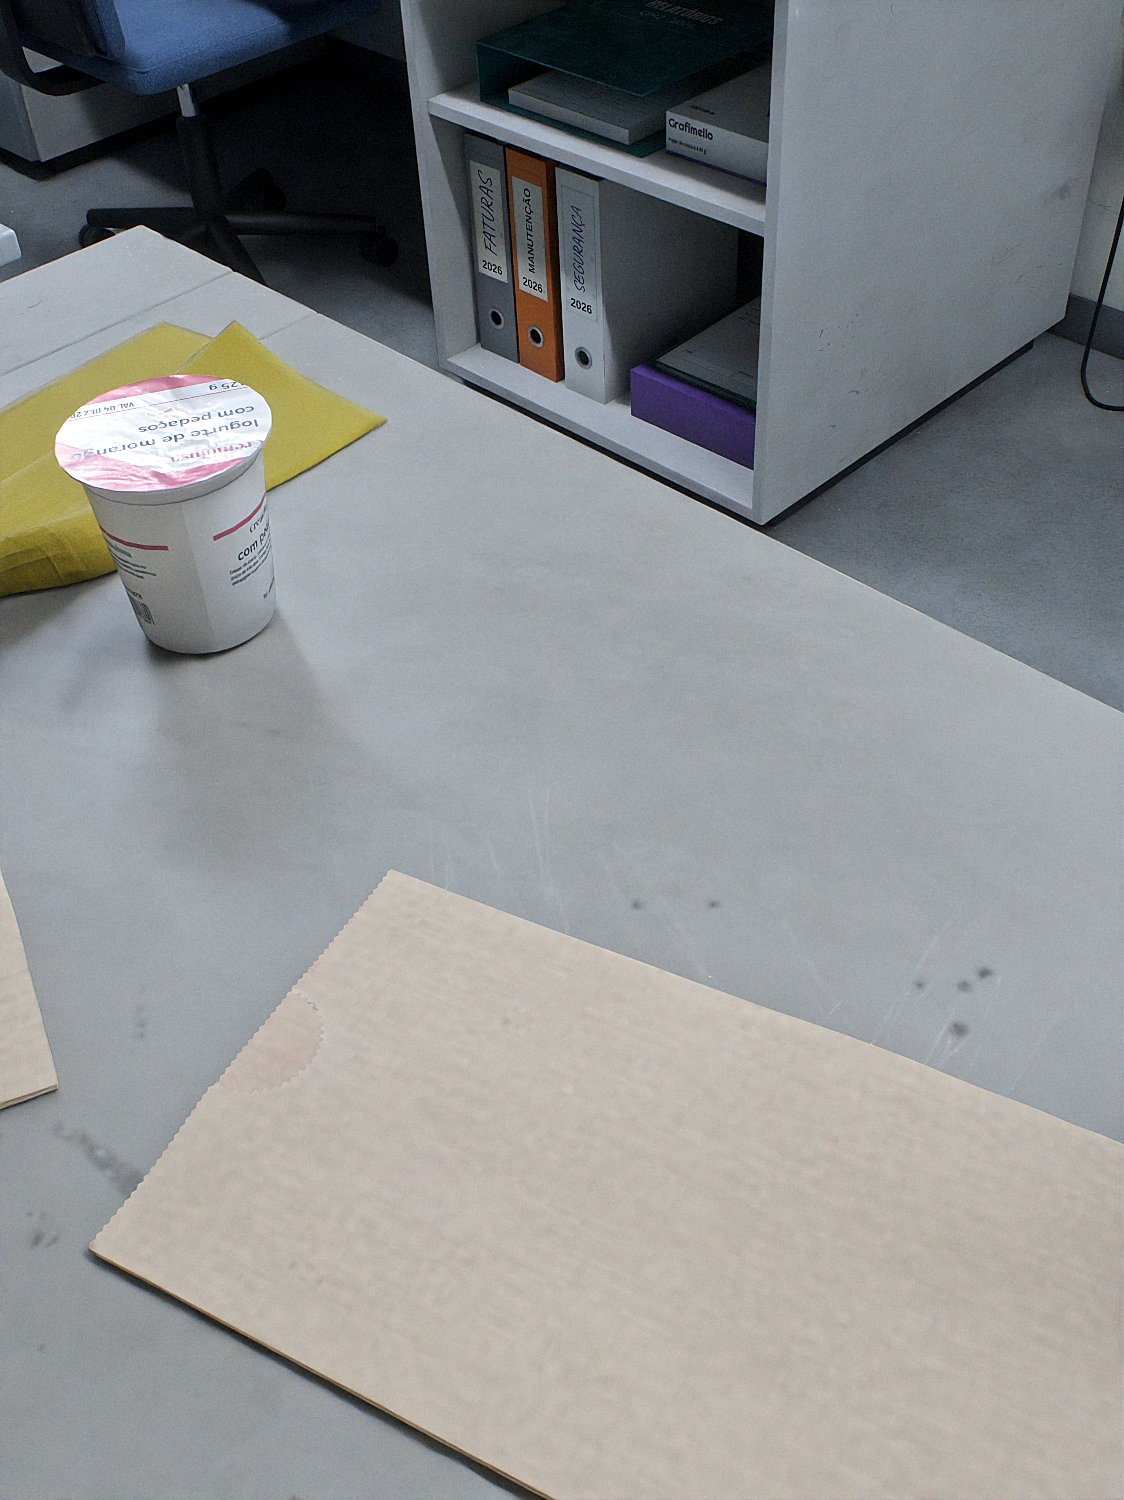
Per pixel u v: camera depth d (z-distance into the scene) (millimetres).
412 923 431
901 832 451
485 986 414
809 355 1910
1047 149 2091
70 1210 375
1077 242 2277
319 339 673
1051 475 2137
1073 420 2232
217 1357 347
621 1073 392
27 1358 349
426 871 448
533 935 426
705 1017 403
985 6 1833
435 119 2097
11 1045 407
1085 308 2342
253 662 519
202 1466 330
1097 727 479
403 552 559
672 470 2085
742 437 2055
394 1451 330
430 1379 337
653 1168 371
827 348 1932
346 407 627
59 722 502
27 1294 360
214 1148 380
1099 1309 340
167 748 491
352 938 427
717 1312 345
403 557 557
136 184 2955
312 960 427
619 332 2158
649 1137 377
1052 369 2333
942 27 1791
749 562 546
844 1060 390
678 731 486
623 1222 362
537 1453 325
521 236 2147
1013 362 2353
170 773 482
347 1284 355
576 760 478
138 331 685
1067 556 2006
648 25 2017
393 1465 328
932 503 2103
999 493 2112
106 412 497
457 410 626
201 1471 329
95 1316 355
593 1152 374
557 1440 327
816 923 428
